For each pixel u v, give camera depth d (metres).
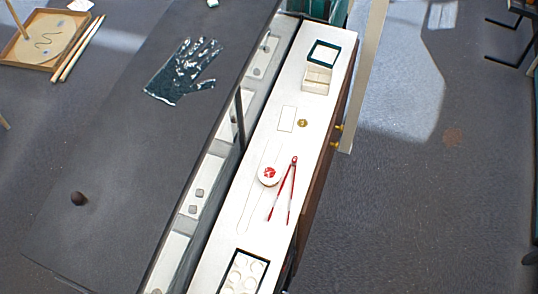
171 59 1.050
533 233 2.059
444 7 2.956
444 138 2.362
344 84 1.487
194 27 1.110
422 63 2.655
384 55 2.681
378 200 2.164
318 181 1.466
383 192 2.188
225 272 1.099
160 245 0.820
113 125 0.946
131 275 0.770
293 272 1.813
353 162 2.277
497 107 2.487
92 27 2.789
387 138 2.358
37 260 0.774
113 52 2.681
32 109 2.441
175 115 0.961
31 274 1.907
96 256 0.786
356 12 2.889
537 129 2.274
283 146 1.319
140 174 0.882
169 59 1.050
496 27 2.871
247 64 1.068
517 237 2.050
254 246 1.155
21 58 2.644
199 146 0.920
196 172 0.921
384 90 2.533
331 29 1.587
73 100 2.476
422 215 2.121
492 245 2.031
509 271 1.956
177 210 0.866
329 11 1.648
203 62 1.044
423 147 2.330
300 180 1.260
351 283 1.942
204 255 1.138
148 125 0.947
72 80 2.560
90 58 2.657
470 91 2.547
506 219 2.104
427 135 2.372
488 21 2.897
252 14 1.136
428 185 2.209
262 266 1.118
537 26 2.787
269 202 1.223
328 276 1.960
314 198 1.529
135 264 0.782
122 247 0.798
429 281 1.943
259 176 1.222
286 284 1.574
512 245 2.028
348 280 1.950
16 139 2.325
